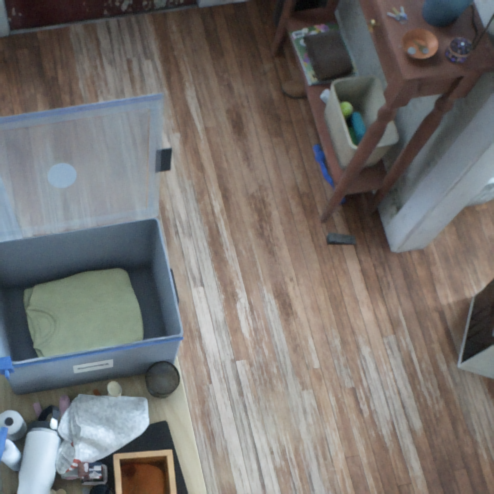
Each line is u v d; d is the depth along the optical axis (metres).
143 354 1.408
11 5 2.630
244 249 2.486
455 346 2.379
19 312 1.594
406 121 2.254
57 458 1.410
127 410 1.501
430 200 2.164
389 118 1.911
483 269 2.458
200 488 1.485
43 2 2.643
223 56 2.720
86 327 1.522
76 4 2.679
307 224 2.512
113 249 1.510
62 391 1.547
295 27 2.510
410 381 2.345
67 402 1.503
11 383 1.444
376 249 2.483
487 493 2.238
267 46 2.732
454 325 2.400
